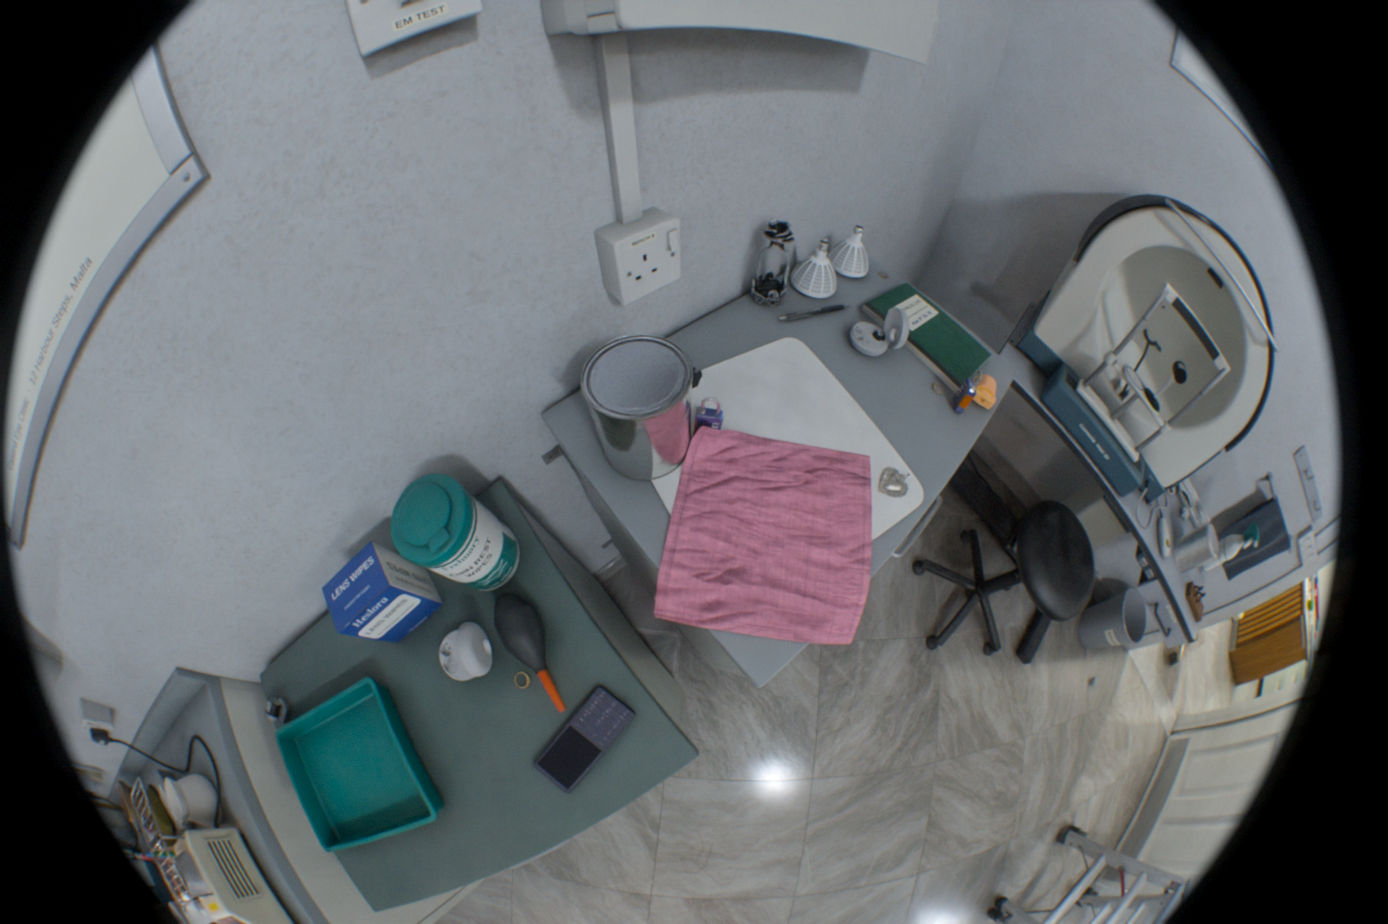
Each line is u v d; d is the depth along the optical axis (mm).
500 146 242
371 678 364
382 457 388
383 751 346
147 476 144
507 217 300
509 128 234
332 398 294
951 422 487
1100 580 1011
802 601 385
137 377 106
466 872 278
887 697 1028
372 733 356
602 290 445
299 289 206
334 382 286
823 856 790
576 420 501
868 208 664
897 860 738
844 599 385
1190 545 385
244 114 75
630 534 433
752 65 292
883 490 438
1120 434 496
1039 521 748
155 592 178
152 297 92
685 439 429
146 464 140
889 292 601
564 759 359
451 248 287
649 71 253
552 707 394
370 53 104
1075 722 833
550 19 160
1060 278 617
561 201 322
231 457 229
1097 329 520
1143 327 478
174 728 206
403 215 233
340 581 344
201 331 149
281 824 232
